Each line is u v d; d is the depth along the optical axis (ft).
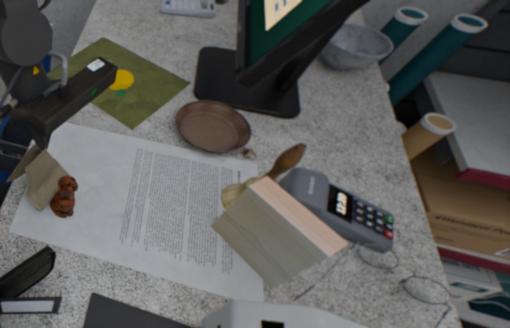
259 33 2.124
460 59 3.295
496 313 4.021
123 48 2.987
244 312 1.395
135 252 1.932
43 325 1.734
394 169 2.173
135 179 2.212
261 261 1.776
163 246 1.945
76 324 1.731
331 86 2.620
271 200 1.607
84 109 2.592
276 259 1.688
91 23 3.235
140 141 2.390
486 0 2.970
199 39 3.024
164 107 2.569
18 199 2.165
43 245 1.981
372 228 1.847
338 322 1.243
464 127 3.012
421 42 3.352
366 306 1.721
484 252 3.407
